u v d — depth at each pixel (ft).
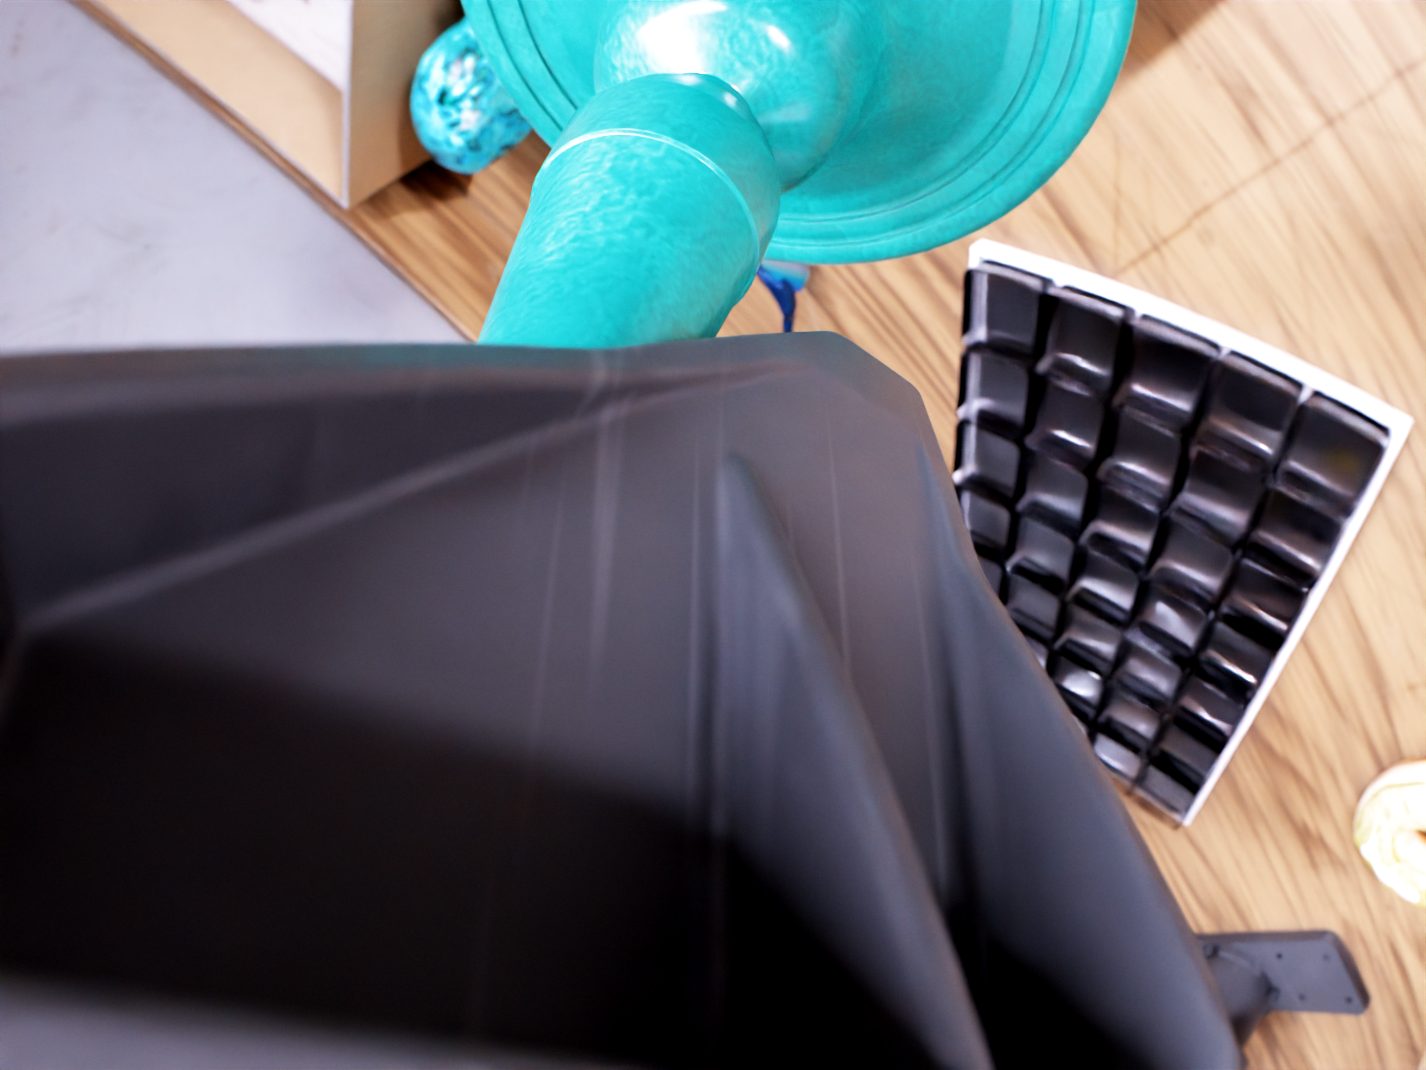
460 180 1.410
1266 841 1.502
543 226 0.205
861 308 1.178
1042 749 0.173
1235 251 0.711
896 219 0.353
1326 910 1.498
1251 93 0.538
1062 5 0.211
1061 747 0.168
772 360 0.182
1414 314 0.614
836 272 1.142
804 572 0.174
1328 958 1.554
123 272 1.278
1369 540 0.888
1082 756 0.165
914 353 1.194
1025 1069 0.170
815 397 0.191
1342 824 1.310
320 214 1.380
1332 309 0.684
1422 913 1.290
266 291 1.390
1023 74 0.250
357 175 1.248
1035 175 0.300
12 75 1.046
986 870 0.184
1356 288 0.641
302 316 1.428
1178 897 1.862
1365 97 0.462
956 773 0.190
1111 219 0.784
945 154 0.305
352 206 1.329
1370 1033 1.637
